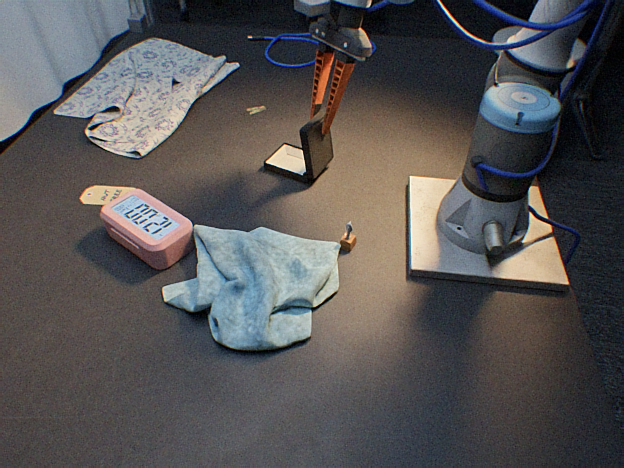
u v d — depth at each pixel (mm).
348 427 499
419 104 988
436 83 1056
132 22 1232
